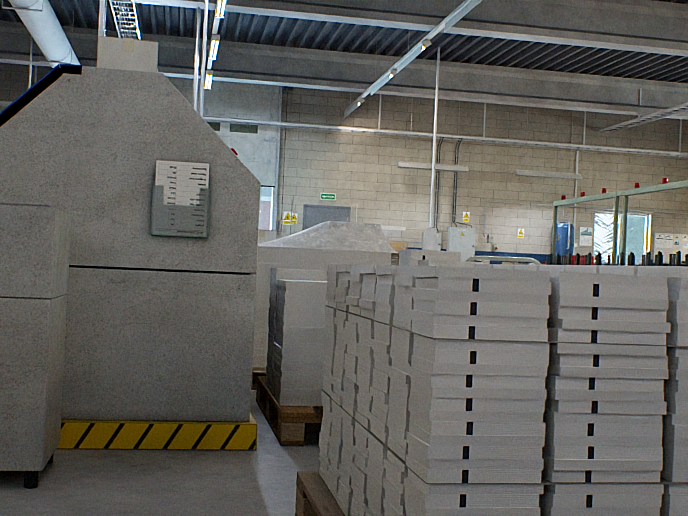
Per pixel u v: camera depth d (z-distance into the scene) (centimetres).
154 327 357.0
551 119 2028.2
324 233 567.1
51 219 286.5
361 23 1272.6
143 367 356.1
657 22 1341.4
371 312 205.1
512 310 156.4
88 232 352.4
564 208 2000.1
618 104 1841.2
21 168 347.7
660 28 1342.3
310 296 393.0
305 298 392.5
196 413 360.0
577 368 158.4
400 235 1962.0
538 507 157.0
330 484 243.3
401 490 170.8
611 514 159.7
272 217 1909.8
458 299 154.9
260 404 467.7
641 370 160.7
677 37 1347.4
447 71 1779.4
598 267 194.6
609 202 2054.0
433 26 1271.1
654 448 161.7
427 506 153.5
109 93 354.0
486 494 155.5
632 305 160.2
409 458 164.7
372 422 197.7
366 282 211.4
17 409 284.4
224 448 359.0
